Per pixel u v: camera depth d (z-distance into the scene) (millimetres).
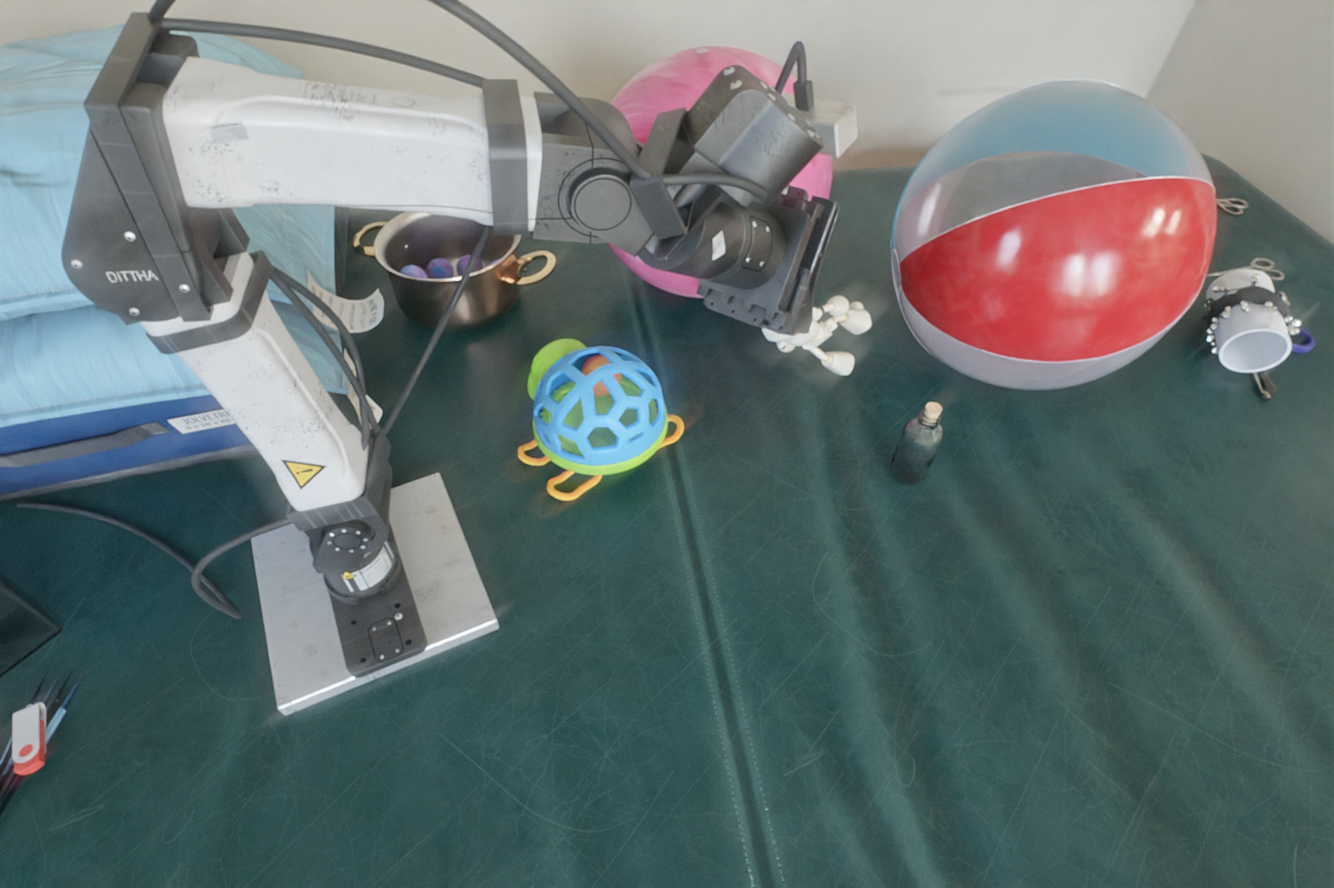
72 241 364
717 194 425
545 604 696
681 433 826
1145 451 806
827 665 649
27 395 614
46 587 714
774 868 547
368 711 630
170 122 342
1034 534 740
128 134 330
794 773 590
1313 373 884
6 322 610
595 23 1224
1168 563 713
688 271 466
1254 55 1228
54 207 555
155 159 342
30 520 768
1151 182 653
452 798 583
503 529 752
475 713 627
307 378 510
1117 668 646
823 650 659
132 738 616
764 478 792
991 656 653
